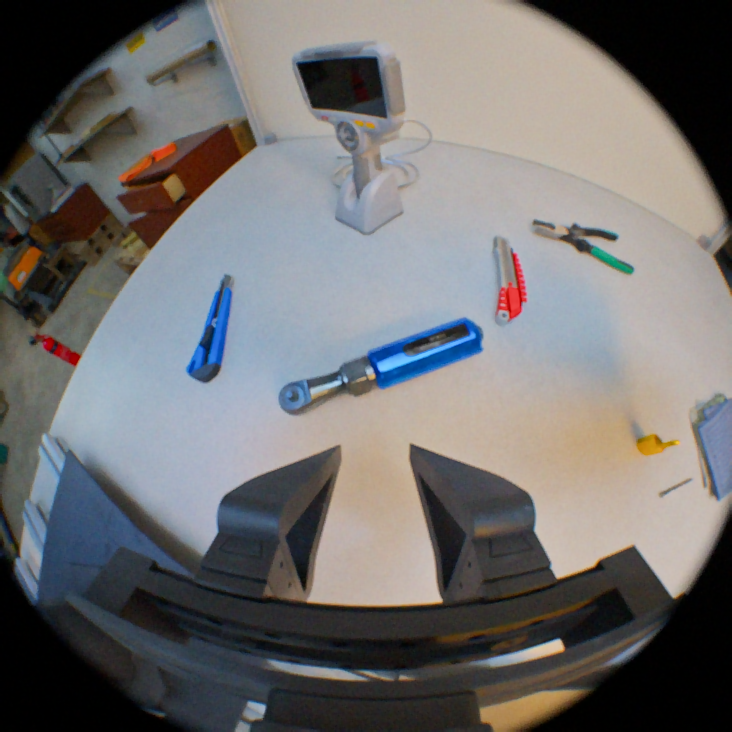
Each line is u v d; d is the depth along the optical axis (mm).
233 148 804
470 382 277
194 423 297
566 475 221
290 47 363
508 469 236
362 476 254
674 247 324
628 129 262
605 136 309
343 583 212
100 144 1230
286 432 281
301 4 257
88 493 225
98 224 2021
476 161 466
